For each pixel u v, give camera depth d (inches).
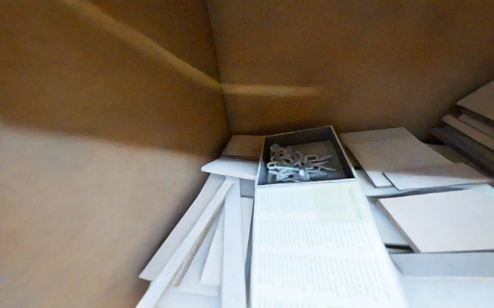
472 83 13.20
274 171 14.67
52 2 4.30
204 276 8.42
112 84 6.08
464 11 10.12
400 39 11.62
